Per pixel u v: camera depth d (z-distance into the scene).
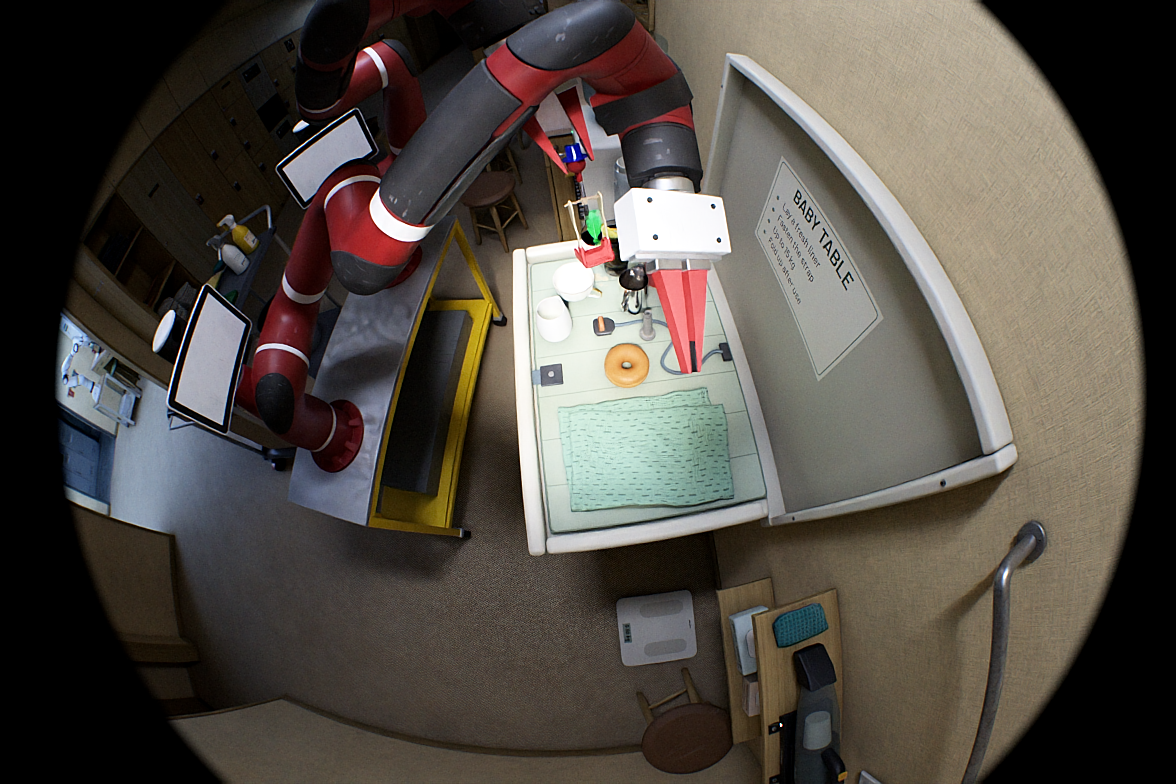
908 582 0.334
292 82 2.089
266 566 1.342
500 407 1.656
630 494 0.686
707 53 0.616
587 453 0.727
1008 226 0.156
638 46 0.229
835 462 0.522
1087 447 0.093
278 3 1.090
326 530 1.440
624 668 1.215
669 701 1.143
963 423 0.254
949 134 0.181
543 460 0.729
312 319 0.630
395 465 1.240
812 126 0.351
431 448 1.262
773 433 0.755
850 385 0.466
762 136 0.536
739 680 0.706
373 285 0.419
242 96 1.440
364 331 0.983
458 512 1.481
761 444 0.778
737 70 0.494
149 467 1.548
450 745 1.027
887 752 0.246
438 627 1.285
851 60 0.257
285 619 1.233
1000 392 0.206
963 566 0.240
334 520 1.461
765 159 0.556
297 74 0.215
